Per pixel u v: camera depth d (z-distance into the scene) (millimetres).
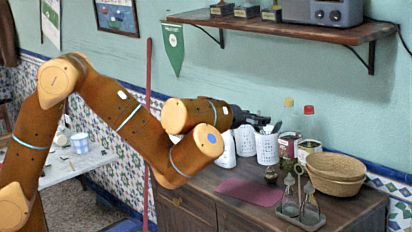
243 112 1485
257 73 1998
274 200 1681
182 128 1287
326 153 1737
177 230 2087
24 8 3825
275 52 1886
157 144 1325
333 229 1499
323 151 1829
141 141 1317
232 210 1684
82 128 3629
